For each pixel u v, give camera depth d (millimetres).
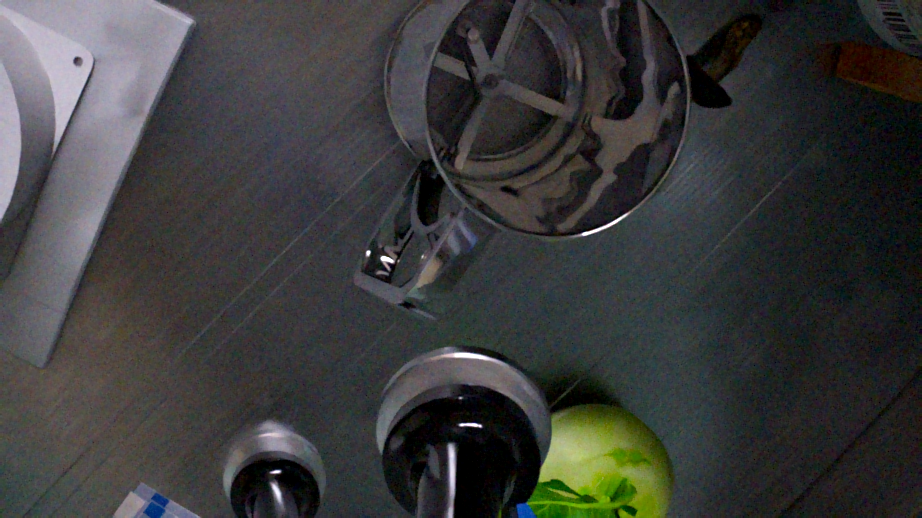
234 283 486
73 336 473
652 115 399
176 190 469
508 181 480
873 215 562
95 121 437
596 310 534
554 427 502
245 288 488
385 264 479
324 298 498
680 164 526
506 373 300
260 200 480
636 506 494
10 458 478
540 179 466
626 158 411
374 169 488
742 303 554
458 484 257
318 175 484
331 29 469
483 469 267
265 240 485
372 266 475
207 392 495
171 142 463
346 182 488
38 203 438
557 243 520
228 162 472
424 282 368
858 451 590
